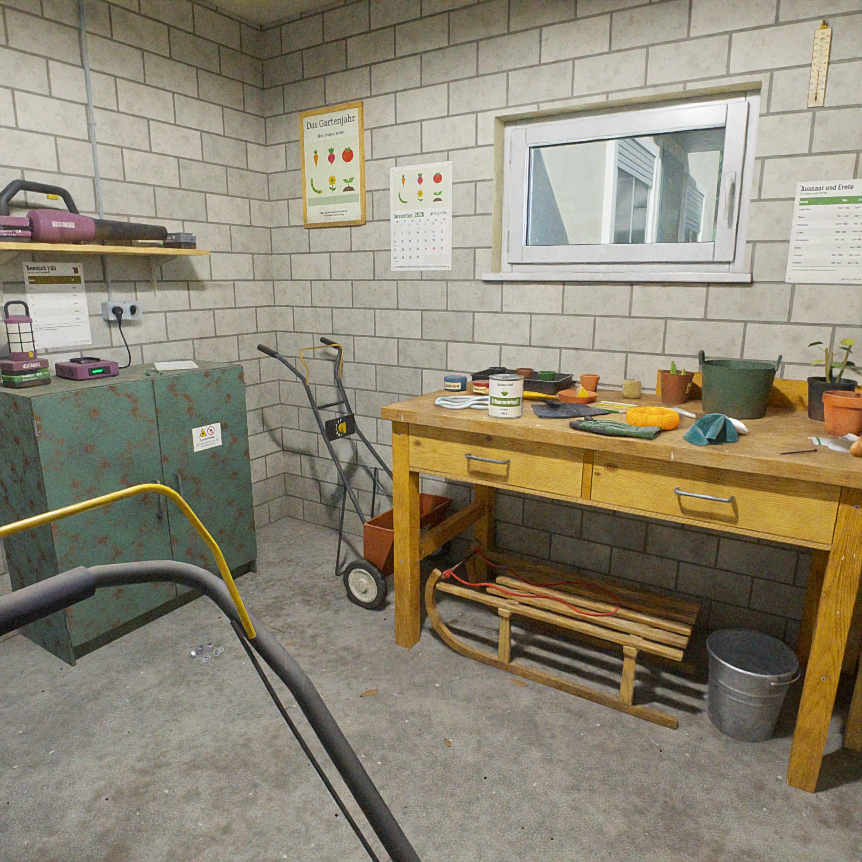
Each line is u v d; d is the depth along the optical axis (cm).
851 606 136.2
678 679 194.5
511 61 217.4
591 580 208.9
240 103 269.8
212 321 273.1
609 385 223.1
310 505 319.3
